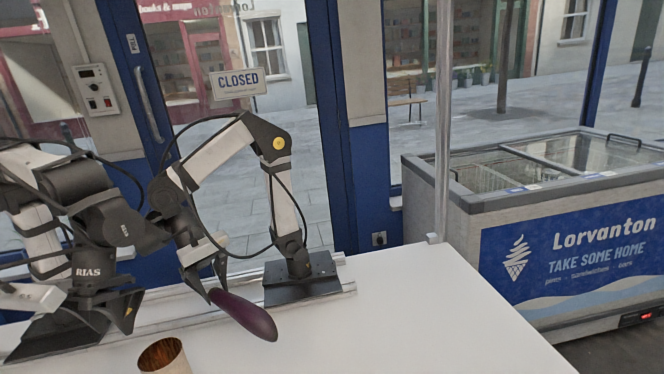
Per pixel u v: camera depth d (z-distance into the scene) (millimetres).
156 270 1801
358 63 1603
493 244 1222
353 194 1853
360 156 1775
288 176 770
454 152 1727
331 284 845
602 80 1983
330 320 780
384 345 698
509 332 695
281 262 962
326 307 822
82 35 1370
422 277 888
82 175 490
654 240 1366
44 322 814
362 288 873
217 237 618
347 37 1553
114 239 464
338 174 1797
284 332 761
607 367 1439
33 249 678
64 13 1333
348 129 1716
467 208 1159
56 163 484
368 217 1917
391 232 1982
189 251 588
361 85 1643
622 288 1437
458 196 1210
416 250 1008
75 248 467
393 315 774
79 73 1390
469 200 1157
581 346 1547
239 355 715
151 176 1620
